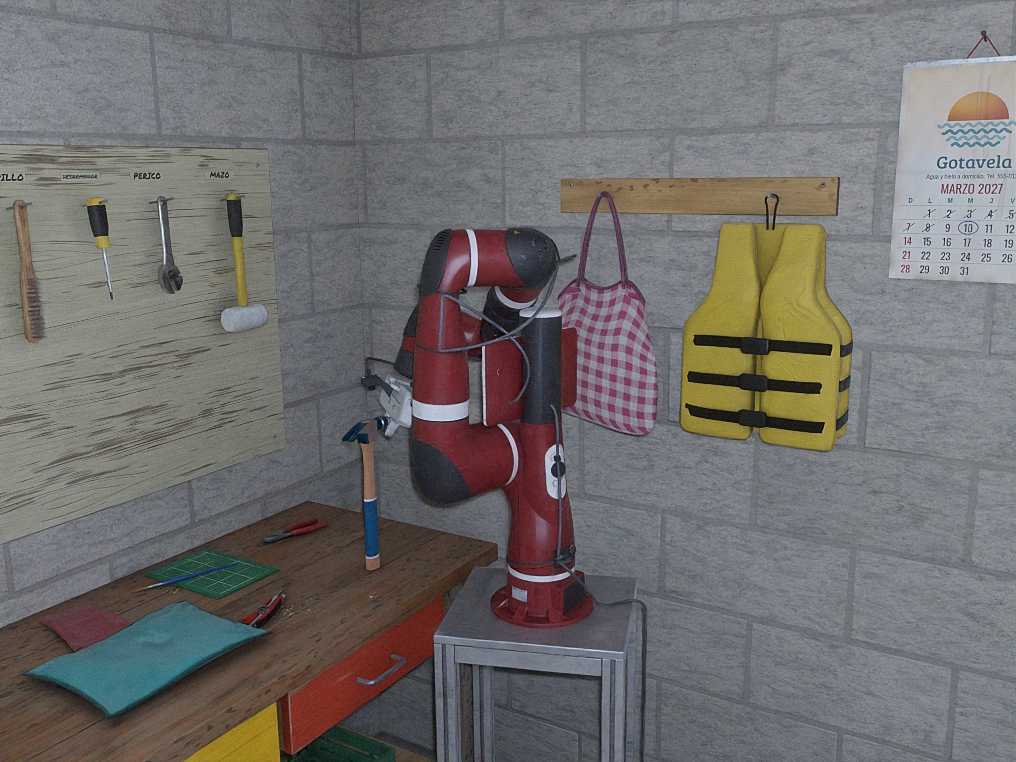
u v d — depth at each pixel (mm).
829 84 1966
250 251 2329
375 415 2787
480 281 1717
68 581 2020
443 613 2135
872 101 1929
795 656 2235
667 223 2208
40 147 1849
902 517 2047
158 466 2161
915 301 1955
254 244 2337
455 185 2495
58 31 1879
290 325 2499
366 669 1918
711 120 2109
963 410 1944
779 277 1970
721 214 2115
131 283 2053
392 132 2571
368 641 1904
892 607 2093
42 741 1510
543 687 2642
